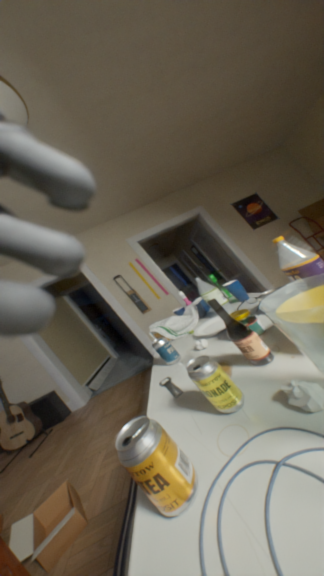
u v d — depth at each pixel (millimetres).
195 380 334
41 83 954
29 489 1313
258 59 1365
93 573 699
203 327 897
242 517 193
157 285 2534
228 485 225
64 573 741
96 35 884
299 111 2207
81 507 965
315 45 1471
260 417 297
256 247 2652
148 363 2752
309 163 2698
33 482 1366
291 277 579
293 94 1884
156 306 2509
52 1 743
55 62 906
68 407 2328
